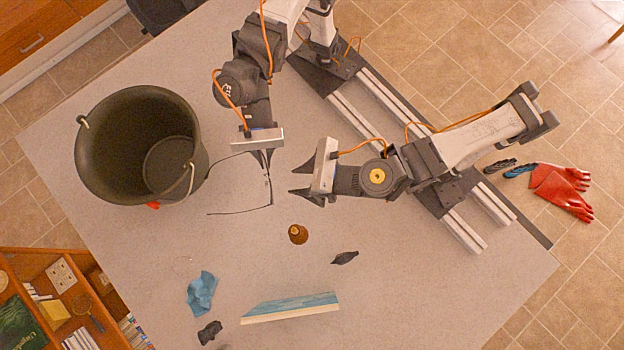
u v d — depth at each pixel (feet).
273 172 3.486
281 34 1.840
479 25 7.163
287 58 3.635
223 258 3.284
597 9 7.207
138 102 2.995
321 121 3.613
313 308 2.353
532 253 3.241
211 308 3.175
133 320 5.194
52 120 3.676
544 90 6.769
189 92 3.726
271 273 3.242
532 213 6.179
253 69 1.821
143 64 3.823
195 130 2.785
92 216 3.409
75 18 4.782
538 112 2.033
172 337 3.119
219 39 3.884
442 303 3.147
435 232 3.307
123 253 3.314
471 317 3.113
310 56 3.608
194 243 3.325
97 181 2.756
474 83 6.836
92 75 7.044
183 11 5.023
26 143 3.616
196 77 3.770
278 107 3.662
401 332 3.093
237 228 3.353
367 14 7.283
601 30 7.081
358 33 7.168
